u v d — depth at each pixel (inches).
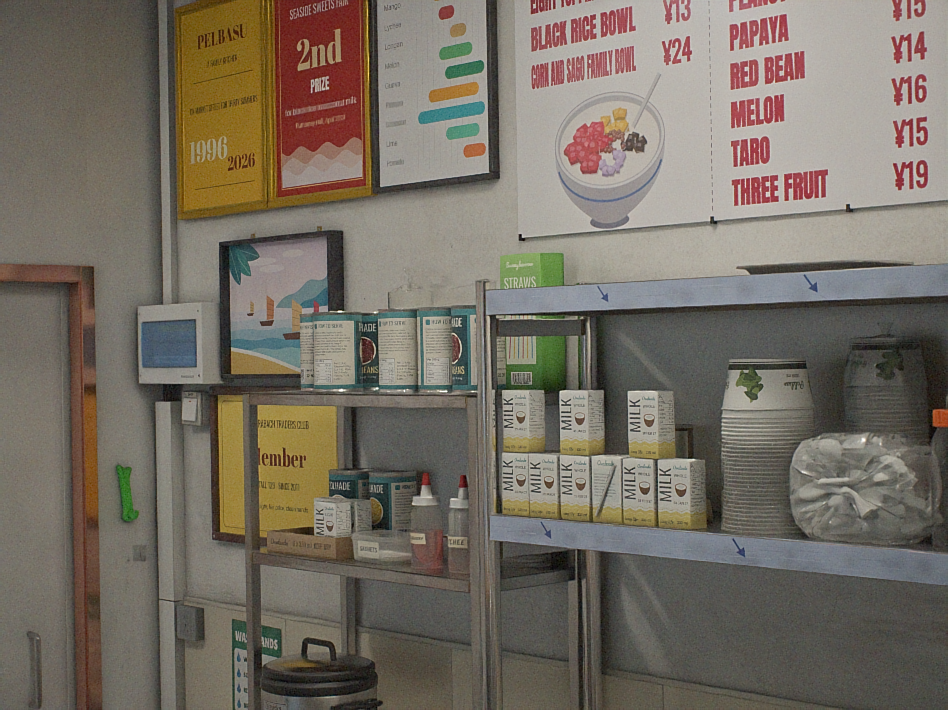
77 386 170.65
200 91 170.45
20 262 165.93
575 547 115.58
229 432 167.62
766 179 118.41
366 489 147.21
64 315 172.00
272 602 163.27
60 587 171.60
